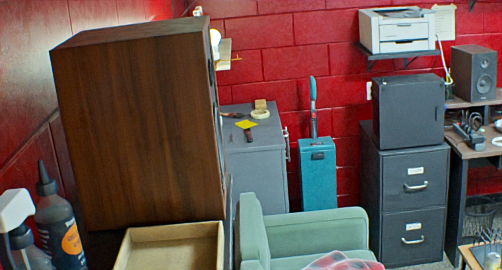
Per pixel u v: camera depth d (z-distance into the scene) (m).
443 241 3.051
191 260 0.724
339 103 3.396
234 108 3.272
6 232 0.519
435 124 2.833
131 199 0.808
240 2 3.163
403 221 2.990
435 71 3.337
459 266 3.026
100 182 0.797
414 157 2.855
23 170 0.728
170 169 0.792
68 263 0.674
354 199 3.633
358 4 3.182
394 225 2.997
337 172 3.560
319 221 2.575
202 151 0.784
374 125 2.965
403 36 2.870
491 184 3.631
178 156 0.786
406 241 3.001
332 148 3.194
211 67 0.844
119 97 0.752
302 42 3.256
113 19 1.339
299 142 3.265
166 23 0.835
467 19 3.223
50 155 0.841
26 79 0.765
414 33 2.865
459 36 3.260
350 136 3.475
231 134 2.841
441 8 3.196
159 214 0.818
